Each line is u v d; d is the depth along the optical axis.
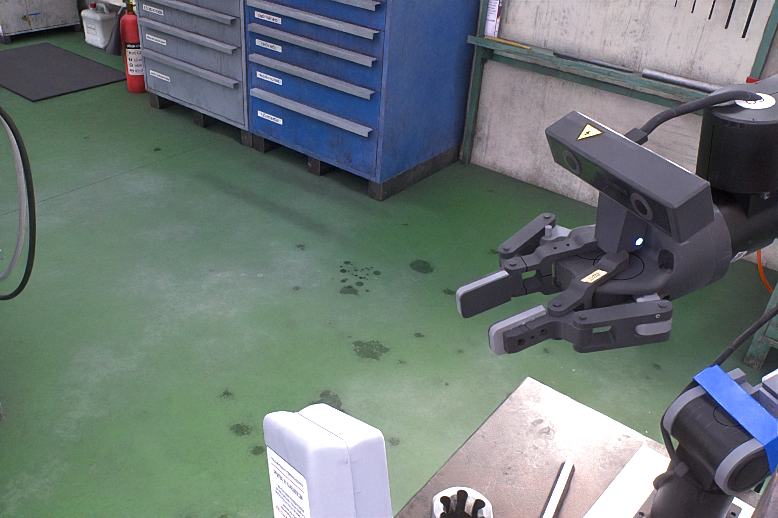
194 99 3.375
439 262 2.543
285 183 3.001
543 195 3.069
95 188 2.848
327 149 2.956
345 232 2.681
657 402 1.986
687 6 2.457
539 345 2.171
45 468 1.651
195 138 3.342
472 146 3.260
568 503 0.767
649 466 0.796
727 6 2.382
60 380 1.902
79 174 2.944
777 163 0.450
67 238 2.513
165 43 3.346
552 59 2.684
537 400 0.902
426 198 2.969
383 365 2.042
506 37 2.918
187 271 2.386
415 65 2.744
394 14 2.520
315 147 2.995
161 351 2.030
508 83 3.031
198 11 3.067
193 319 2.166
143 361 1.988
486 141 3.211
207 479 1.655
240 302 2.256
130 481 1.635
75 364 1.959
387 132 2.761
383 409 1.890
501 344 0.438
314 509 0.491
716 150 0.461
